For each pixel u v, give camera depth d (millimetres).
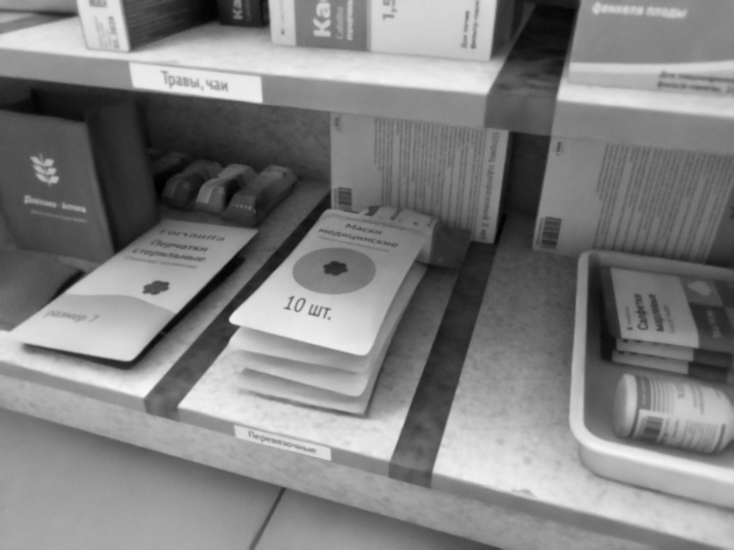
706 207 580
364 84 285
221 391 471
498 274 618
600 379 480
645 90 276
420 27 321
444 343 523
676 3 255
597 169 594
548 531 444
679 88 270
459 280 607
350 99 291
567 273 620
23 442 556
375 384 479
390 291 463
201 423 457
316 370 447
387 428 440
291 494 511
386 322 492
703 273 555
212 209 701
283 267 475
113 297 539
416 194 668
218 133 819
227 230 661
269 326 429
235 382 467
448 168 641
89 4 321
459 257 607
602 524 382
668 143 257
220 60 317
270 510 498
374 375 472
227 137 817
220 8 391
